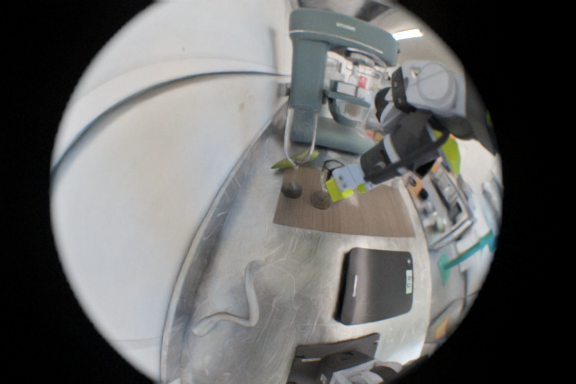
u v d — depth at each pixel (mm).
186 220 178
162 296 103
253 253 243
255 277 211
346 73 1653
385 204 322
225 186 279
